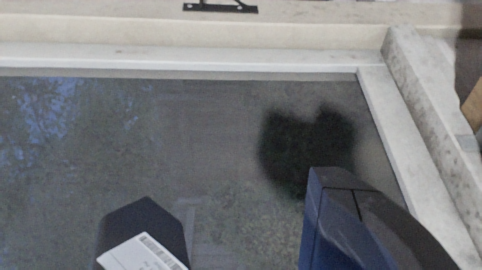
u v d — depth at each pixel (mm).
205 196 515
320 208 134
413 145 555
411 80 601
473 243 452
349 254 120
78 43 672
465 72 645
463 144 479
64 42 672
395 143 555
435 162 533
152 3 687
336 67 687
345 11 717
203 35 678
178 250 100
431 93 553
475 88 494
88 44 672
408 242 103
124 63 651
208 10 678
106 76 676
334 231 125
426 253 100
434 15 726
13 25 643
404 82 625
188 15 669
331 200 123
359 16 707
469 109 506
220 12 682
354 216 114
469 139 486
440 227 462
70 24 647
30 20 638
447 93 555
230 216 3474
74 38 668
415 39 653
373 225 109
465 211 467
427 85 565
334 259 129
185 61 659
